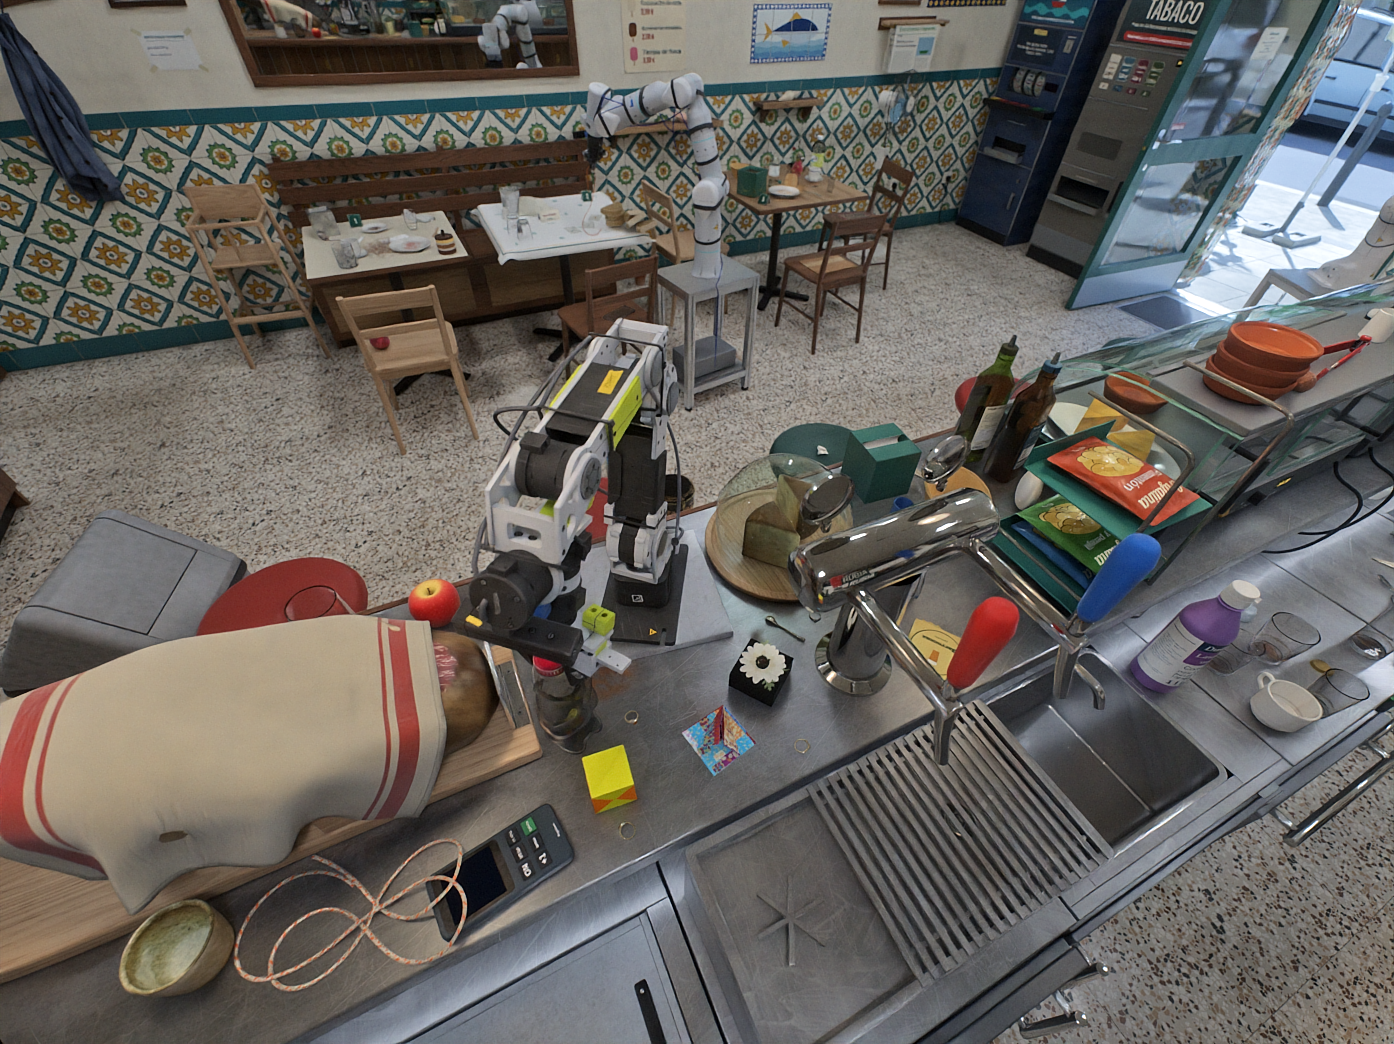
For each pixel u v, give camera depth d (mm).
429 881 691
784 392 3429
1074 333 4054
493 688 783
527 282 3864
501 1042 753
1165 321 4212
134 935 615
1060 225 4703
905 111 4349
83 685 593
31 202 2982
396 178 3501
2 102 2726
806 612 1003
